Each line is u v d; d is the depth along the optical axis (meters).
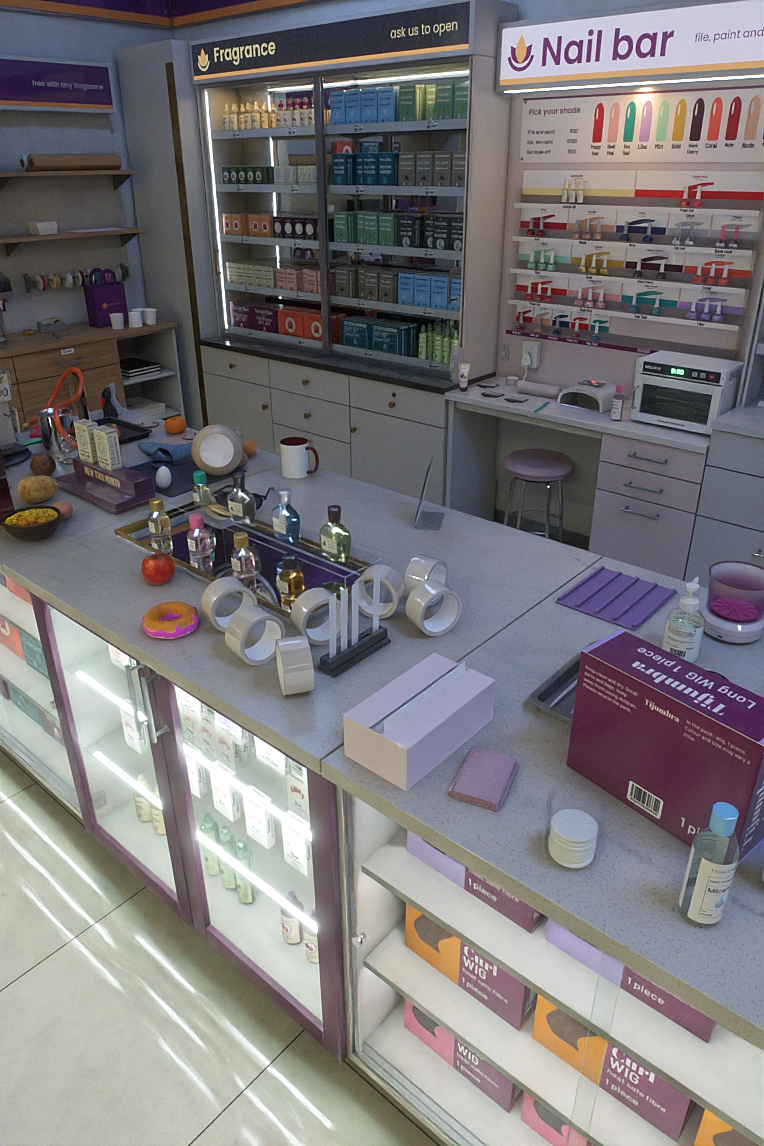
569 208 3.287
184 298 4.647
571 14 2.953
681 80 2.800
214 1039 1.729
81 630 1.941
